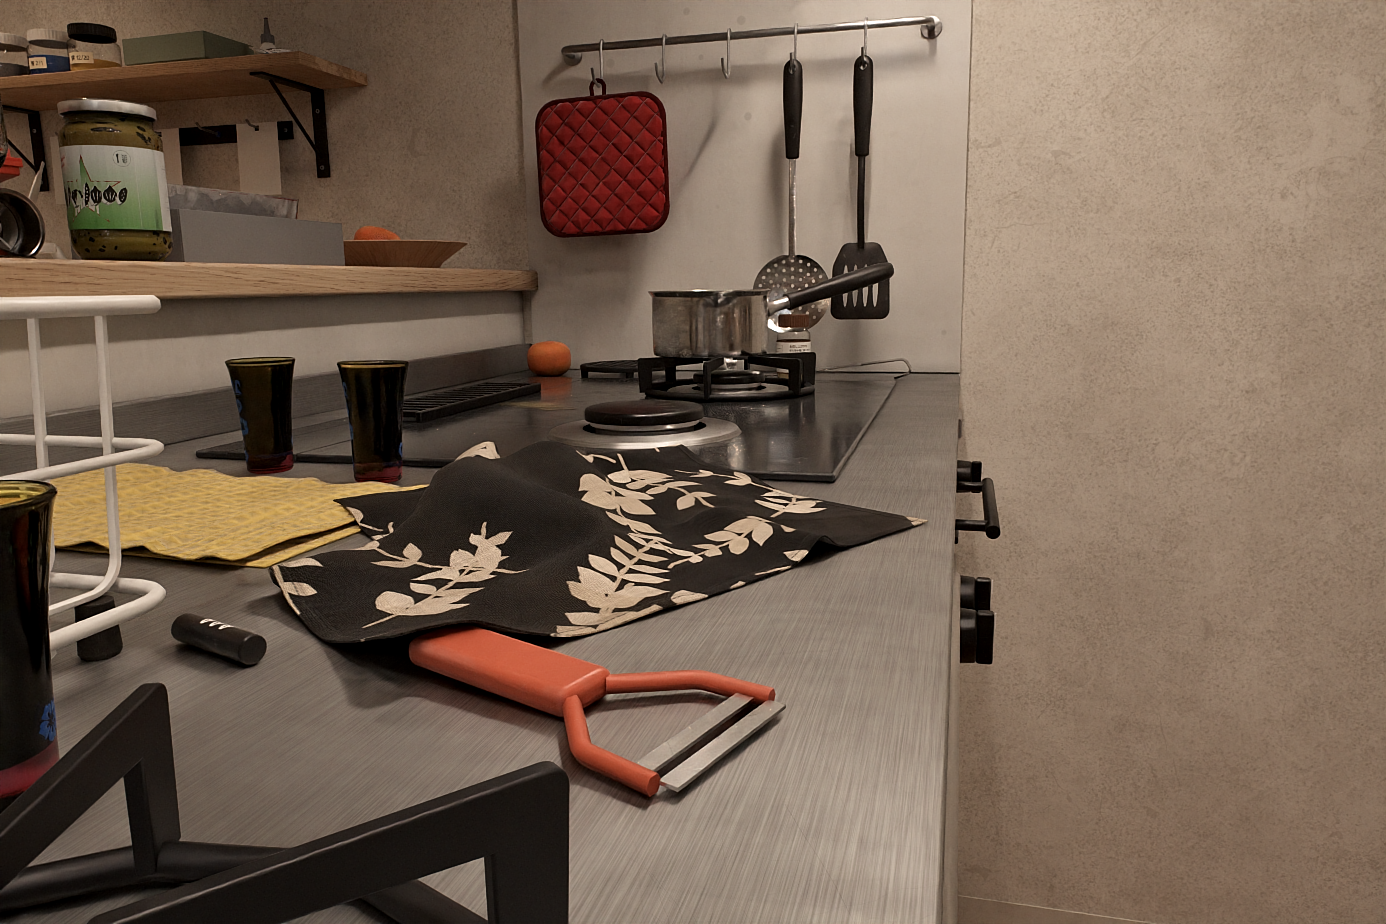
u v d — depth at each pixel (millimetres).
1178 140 1205
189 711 293
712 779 248
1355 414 1207
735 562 436
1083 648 1343
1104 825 1378
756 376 1049
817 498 568
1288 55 1159
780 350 1235
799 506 541
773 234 1347
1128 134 1218
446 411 910
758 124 1326
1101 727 1355
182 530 497
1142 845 1369
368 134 1488
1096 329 1267
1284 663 1278
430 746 268
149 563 453
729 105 1332
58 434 703
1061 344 1282
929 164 1278
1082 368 1280
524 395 1075
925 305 1310
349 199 1516
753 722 273
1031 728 1381
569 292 1439
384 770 255
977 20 1240
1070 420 1295
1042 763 1385
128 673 322
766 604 382
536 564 420
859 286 1097
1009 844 1419
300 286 930
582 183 1333
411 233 1498
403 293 1108
